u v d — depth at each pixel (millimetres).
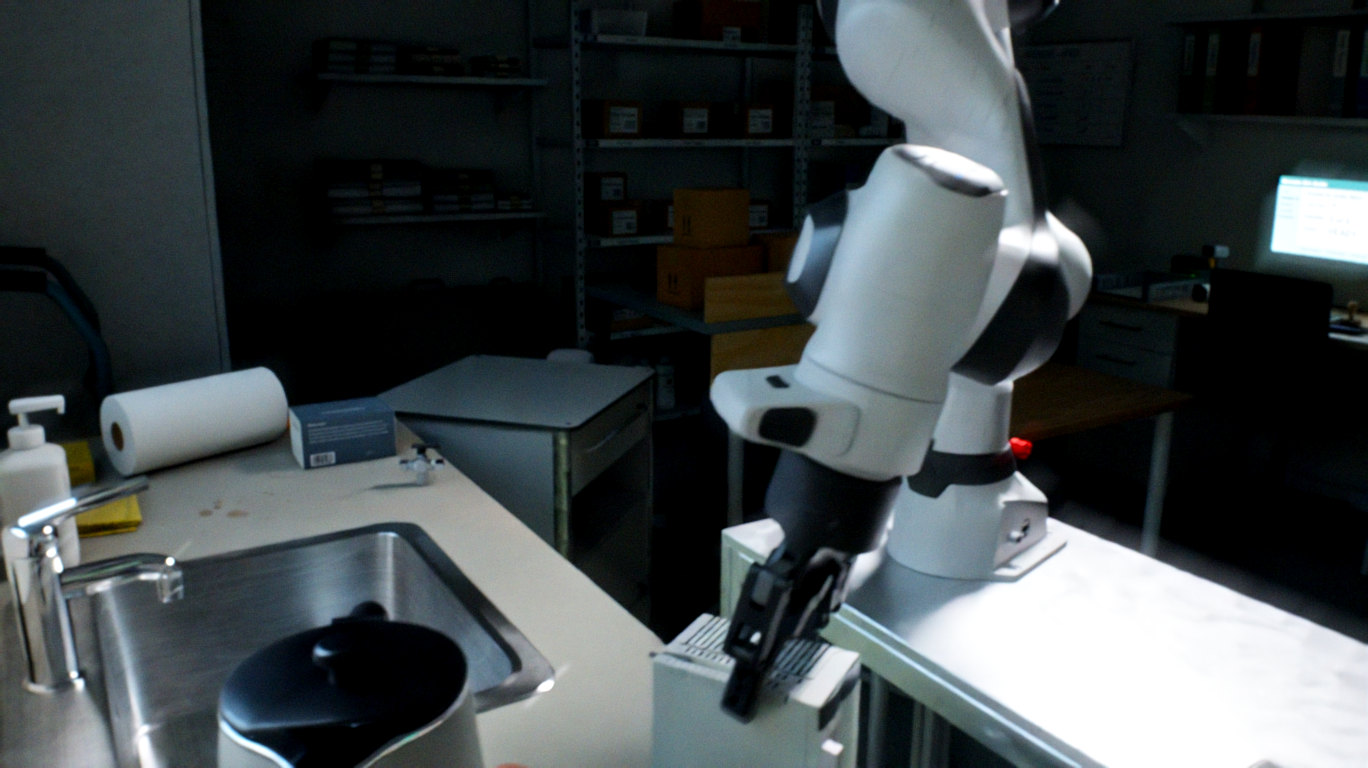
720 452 4451
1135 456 3988
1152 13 4346
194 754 1087
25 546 851
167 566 927
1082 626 1055
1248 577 3282
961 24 749
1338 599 3121
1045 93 4849
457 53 4192
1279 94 3814
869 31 764
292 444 1532
